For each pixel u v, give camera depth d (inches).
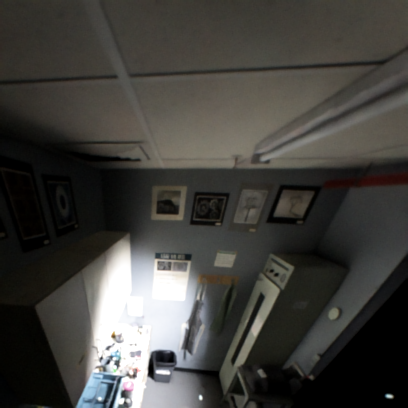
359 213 61.14
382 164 54.91
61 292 30.88
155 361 113.28
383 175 47.29
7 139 32.11
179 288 95.85
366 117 16.33
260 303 93.62
